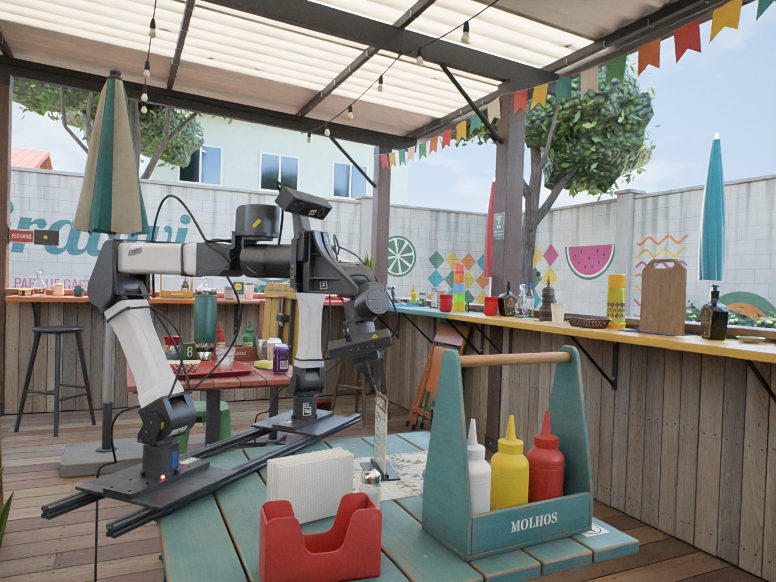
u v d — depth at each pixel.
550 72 3.971
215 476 1.055
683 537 2.564
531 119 8.649
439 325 4.479
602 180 9.604
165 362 1.045
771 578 2.216
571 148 9.137
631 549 0.896
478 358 0.878
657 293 2.485
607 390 2.984
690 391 2.548
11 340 4.434
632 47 3.620
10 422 4.232
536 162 9.438
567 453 0.973
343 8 3.407
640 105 8.946
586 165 9.505
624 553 0.889
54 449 3.621
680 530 2.579
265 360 2.548
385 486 1.102
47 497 2.847
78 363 4.638
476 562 0.813
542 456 0.937
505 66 3.806
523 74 3.872
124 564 2.215
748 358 1.918
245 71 4.572
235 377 2.263
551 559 0.830
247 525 0.911
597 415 3.043
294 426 1.394
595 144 9.090
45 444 3.719
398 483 1.121
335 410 4.969
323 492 0.941
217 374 2.247
